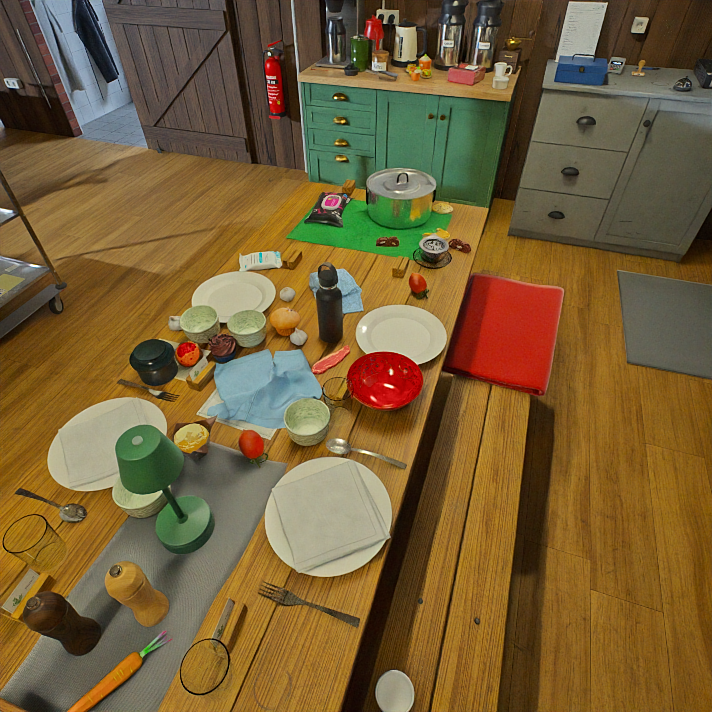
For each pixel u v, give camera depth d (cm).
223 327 145.9
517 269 298.3
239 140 398.5
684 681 143.8
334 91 296.5
